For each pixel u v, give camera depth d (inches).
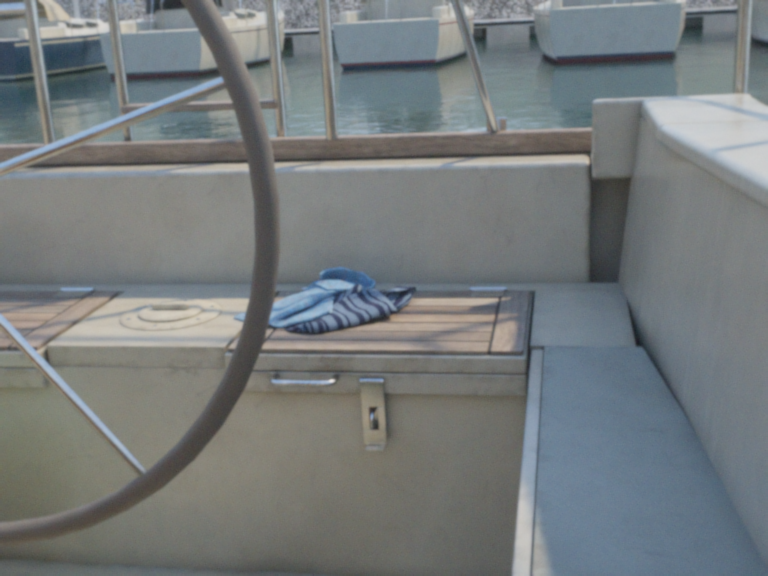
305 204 77.55
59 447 69.95
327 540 68.35
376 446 64.53
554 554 39.42
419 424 64.74
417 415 64.59
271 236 43.53
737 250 44.53
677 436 49.08
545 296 72.58
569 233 74.64
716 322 47.09
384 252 77.54
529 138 76.53
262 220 43.29
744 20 70.80
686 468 45.81
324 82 76.96
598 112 71.07
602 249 78.12
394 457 65.71
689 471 45.52
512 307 70.24
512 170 74.05
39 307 76.47
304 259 78.84
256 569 69.99
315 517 68.01
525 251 75.60
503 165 74.18
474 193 75.03
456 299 72.77
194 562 70.71
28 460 70.69
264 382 65.02
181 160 81.86
